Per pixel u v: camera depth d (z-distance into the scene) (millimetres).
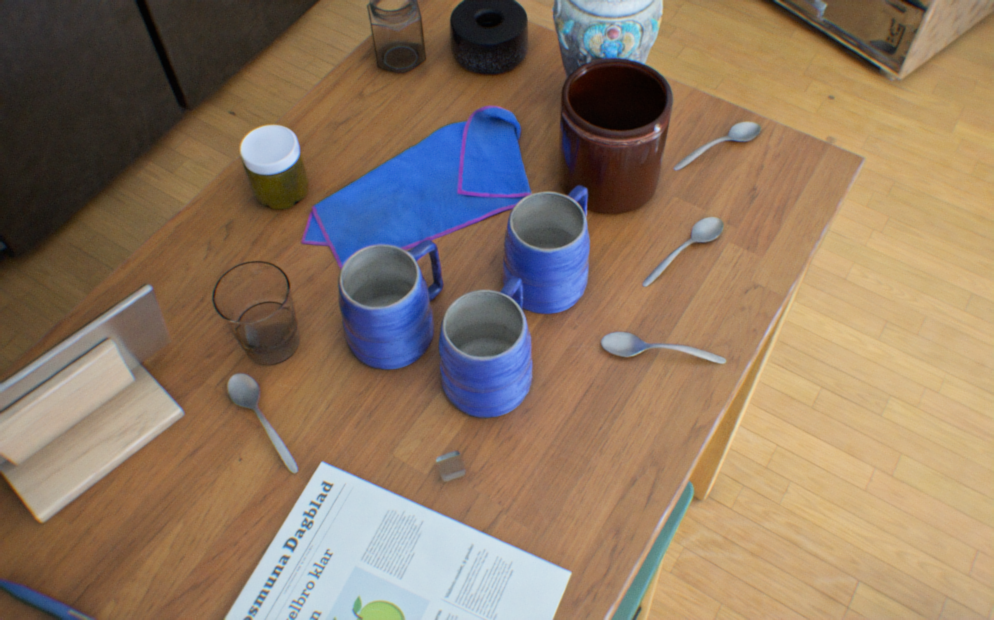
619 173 1075
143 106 2464
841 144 2642
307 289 1078
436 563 887
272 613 861
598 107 1154
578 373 1012
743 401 1644
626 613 1148
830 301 2331
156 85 2471
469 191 1154
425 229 1127
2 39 2021
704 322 1049
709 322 1048
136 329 915
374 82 1278
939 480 2054
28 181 2250
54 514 923
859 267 2391
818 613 1890
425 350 1022
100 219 2498
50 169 2292
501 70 1275
